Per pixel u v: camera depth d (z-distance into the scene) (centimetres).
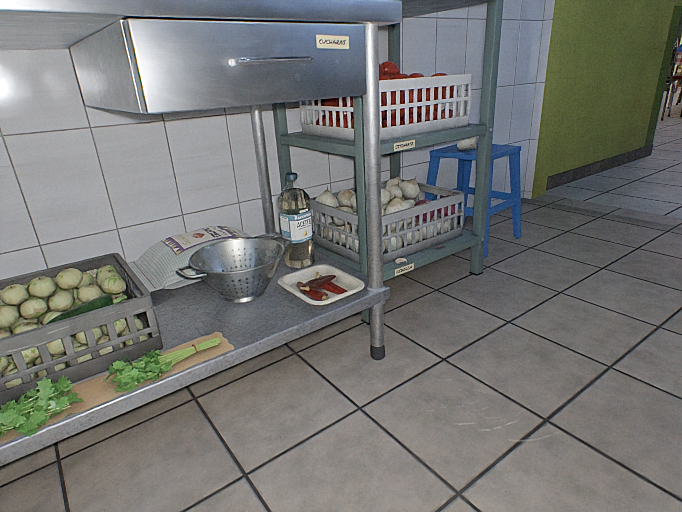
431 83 136.5
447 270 177.0
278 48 78.7
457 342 130.4
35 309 93.8
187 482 90.0
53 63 115.8
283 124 154.9
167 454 97.0
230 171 152.3
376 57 95.0
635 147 340.8
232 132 149.0
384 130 130.5
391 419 103.0
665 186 273.1
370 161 103.1
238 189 155.9
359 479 88.4
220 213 154.4
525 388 110.6
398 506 82.6
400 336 134.8
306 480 88.8
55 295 97.0
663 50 322.6
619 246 190.5
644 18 293.3
